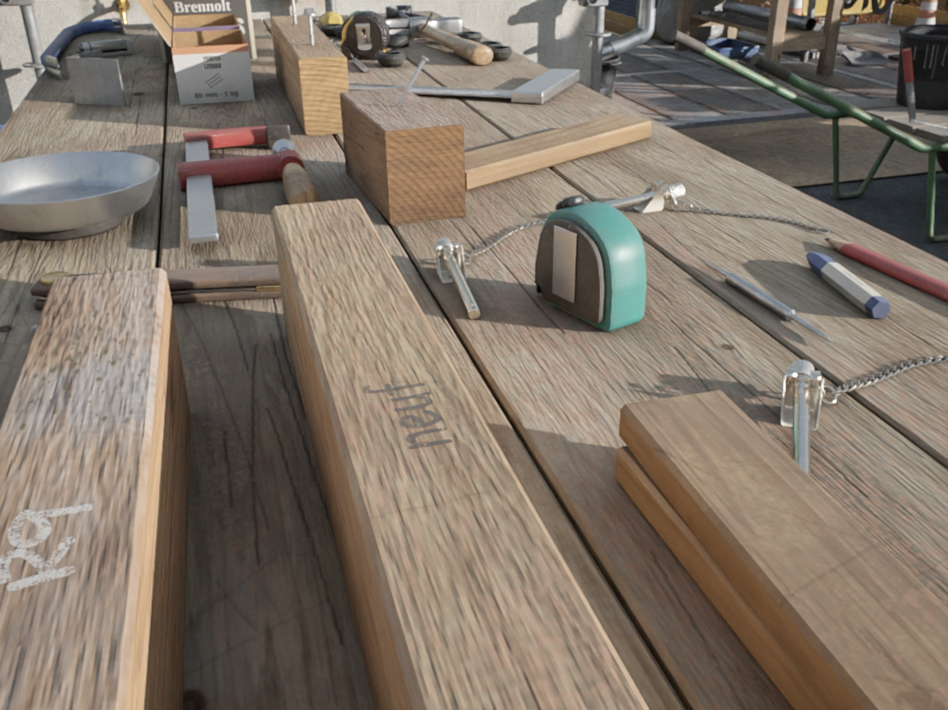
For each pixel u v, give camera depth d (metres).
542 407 0.482
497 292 0.619
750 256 0.670
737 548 0.325
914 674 0.271
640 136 0.965
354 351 0.364
